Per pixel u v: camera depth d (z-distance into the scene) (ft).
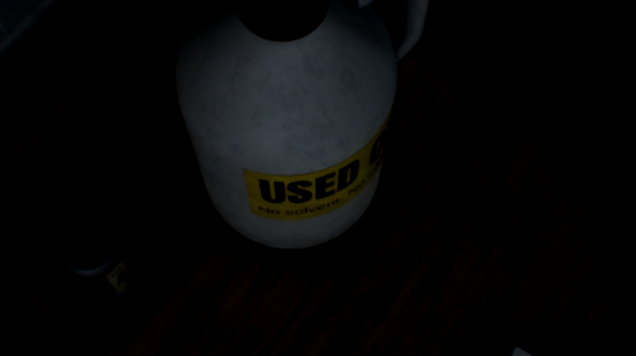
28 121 2.124
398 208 2.347
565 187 2.371
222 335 2.218
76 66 2.168
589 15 6.005
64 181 2.373
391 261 2.292
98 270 2.000
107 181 2.373
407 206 2.349
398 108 2.458
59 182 2.372
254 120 1.715
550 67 5.853
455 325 2.230
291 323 2.230
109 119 2.442
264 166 1.770
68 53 2.147
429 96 2.472
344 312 2.241
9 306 2.244
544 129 5.683
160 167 2.389
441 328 2.227
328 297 2.256
